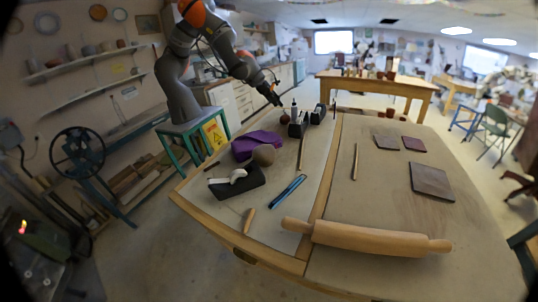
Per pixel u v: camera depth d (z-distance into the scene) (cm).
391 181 36.7
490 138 141.9
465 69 354.7
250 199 38.4
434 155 41.5
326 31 574.3
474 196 23.8
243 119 265.2
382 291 16.2
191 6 43.6
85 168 63.6
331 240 23.6
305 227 27.0
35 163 47.9
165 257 82.7
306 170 45.7
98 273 57.5
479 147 132.5
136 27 113.5
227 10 197.0
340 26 521.3
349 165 45.1
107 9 77.9
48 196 56.6
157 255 83.0
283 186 41.3
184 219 114.1
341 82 170.2
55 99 60.3
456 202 24.9
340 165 45.7
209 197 39.6
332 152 51.8
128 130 97.8
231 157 55.3
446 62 390.1
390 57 143.7
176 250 88.8
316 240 24.7
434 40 378.6
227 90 206.4
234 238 29.2
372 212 30.2
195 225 109.4
